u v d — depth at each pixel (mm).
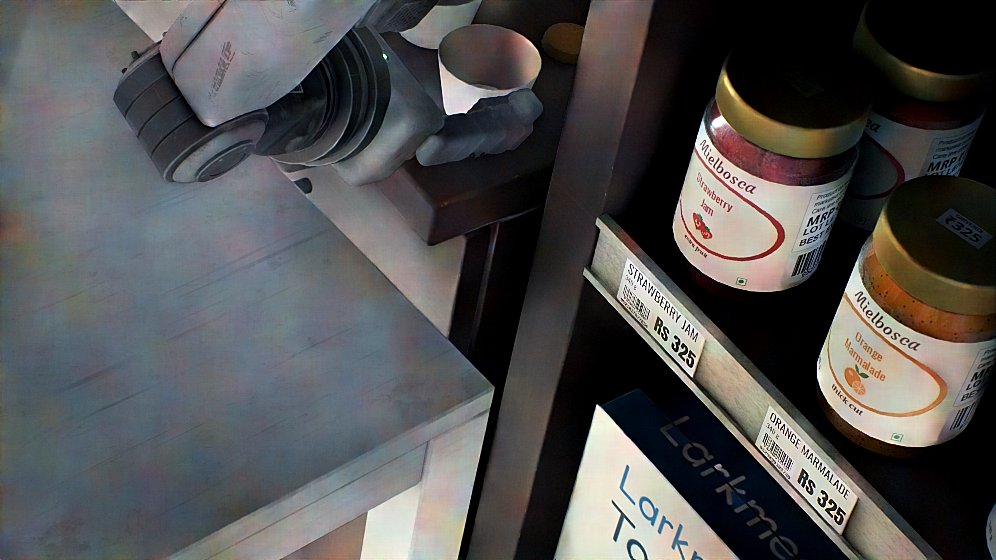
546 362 1023
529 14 1081
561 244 971
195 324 947
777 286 895
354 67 804
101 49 1085
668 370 1089
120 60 1081
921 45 884
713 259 890
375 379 939
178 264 975
